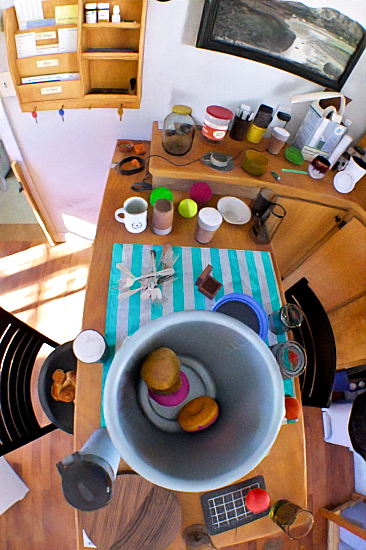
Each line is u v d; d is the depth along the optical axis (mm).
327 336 631
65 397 675
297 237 1127
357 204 871
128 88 777
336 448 1223
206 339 452
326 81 654
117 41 601
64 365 781
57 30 509
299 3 427
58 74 627
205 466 300
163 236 764
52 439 1096
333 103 756
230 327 373
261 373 367
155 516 376
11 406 565
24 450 1026
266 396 347
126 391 384
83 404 503
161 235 765
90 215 1496
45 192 1269
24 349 681
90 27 507
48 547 744
